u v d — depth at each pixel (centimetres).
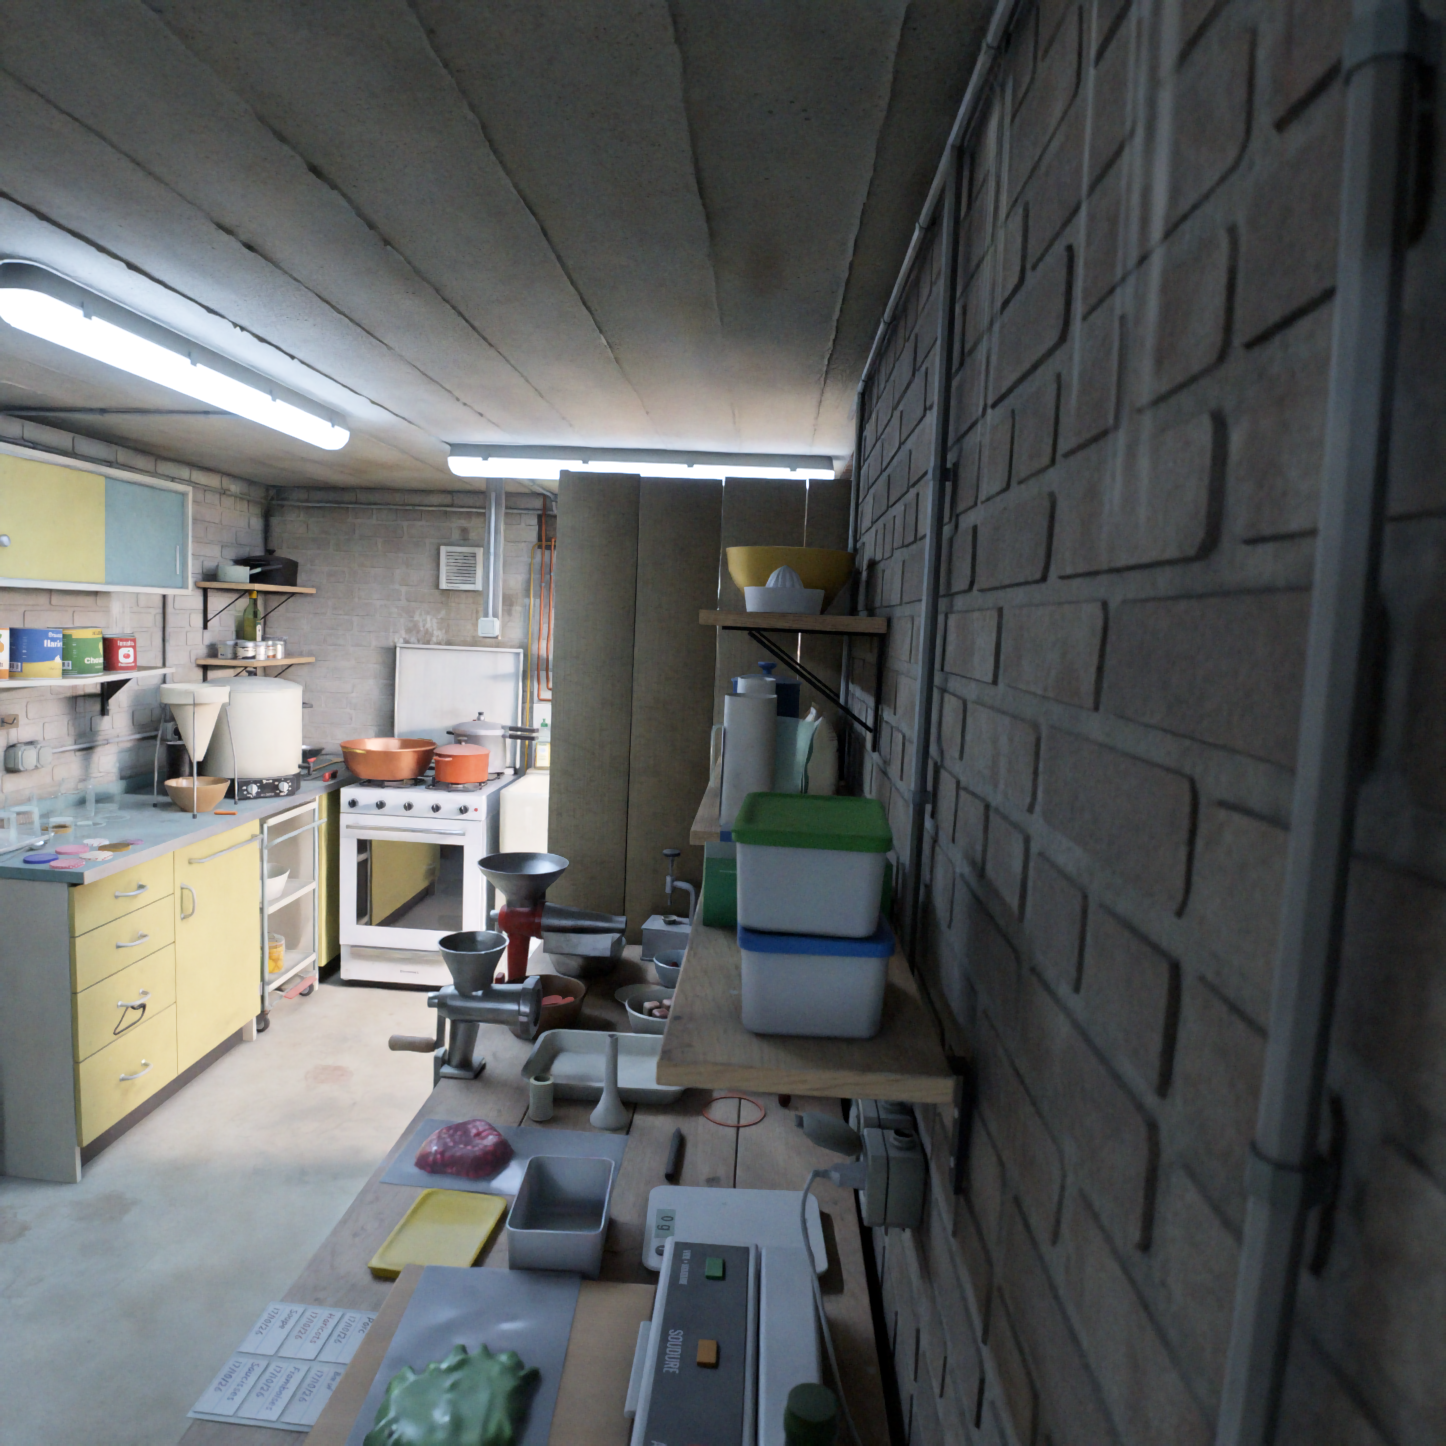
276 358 217.5
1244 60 36.2
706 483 222.3
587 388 234.6
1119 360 48.9
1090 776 50.8
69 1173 260.0
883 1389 107.1
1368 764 27.4
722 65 94.3
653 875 230.6
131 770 365.0
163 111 106.4
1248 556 35.3
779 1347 92.7
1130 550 46.0
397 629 455.7
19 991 256.2
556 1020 174.6
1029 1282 55.9
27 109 106.6
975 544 83.7
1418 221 25.8
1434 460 24.6
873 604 162.7
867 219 130.0
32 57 95.4
